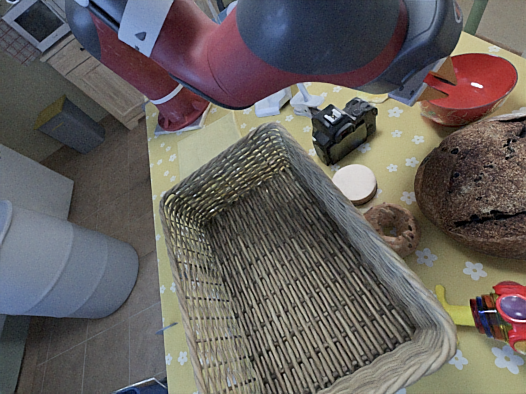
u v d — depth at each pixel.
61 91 2.429
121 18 0.229
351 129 0.436
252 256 0.467
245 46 0.202
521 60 0.439
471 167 0.315
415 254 0.368
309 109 0.570
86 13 0.463
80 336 1.523
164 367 1.215
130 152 2.312
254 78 0.224
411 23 0.206
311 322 0.375
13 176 1.906
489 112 0.370
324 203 0.426
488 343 0.295
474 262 0.336
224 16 1.254
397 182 0.428
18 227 1.066
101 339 1.448
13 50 2.026
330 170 0.493
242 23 0.189
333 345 0.351
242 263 0.471
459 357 0.300
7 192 1.808
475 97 0.419
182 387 0.415
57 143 2.803
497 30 1.189
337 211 0.372
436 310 0.233
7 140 2.611
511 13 1.099
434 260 0.355
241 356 0.373
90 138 2.557
